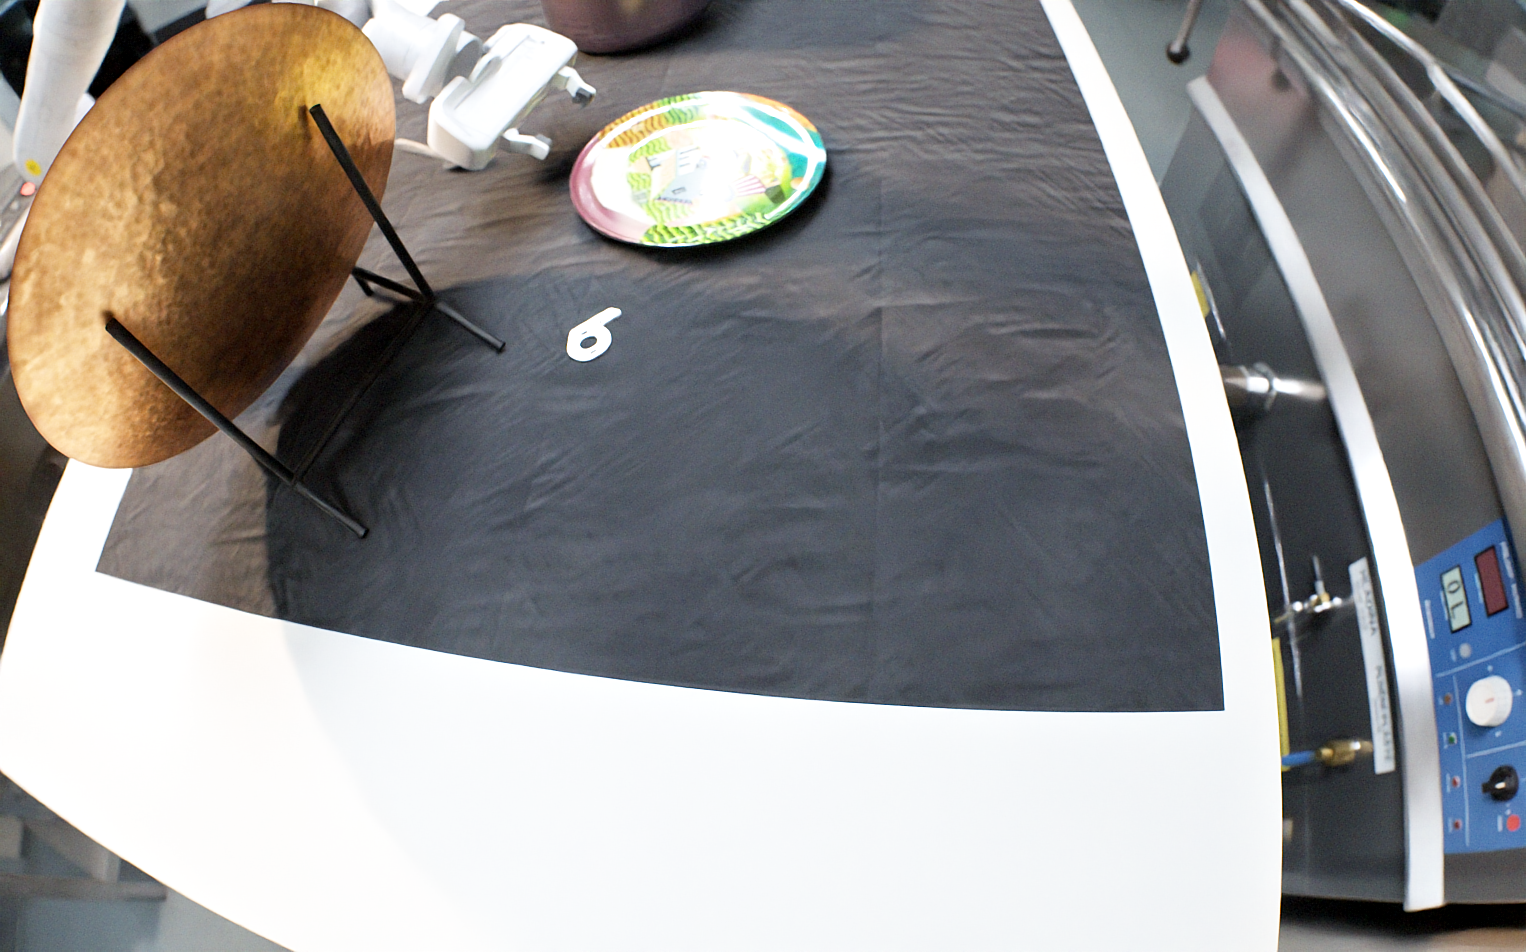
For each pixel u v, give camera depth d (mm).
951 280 586
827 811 410
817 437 525
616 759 433
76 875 1062
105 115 226
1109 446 506
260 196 370
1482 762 409
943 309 572
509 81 581
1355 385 680
